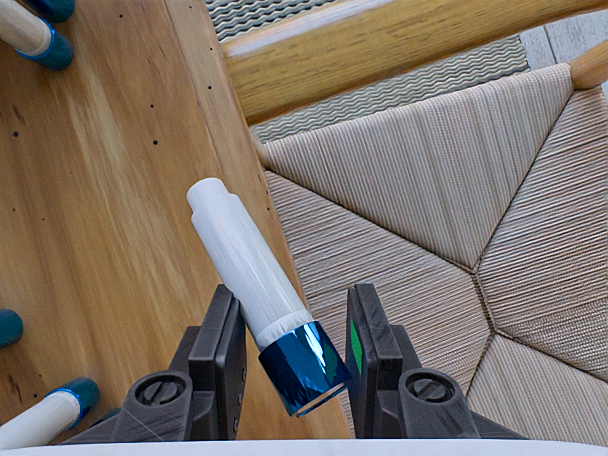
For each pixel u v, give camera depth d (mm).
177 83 209
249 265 118
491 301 549
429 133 515
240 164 212
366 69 270
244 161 213
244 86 270
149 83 210
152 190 210
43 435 169
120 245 211
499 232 545
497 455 51
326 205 528
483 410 538
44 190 211
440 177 525
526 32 959
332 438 213
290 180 528
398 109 519
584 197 526
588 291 530
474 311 547
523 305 542
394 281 537
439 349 541
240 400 115
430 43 268
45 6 196
